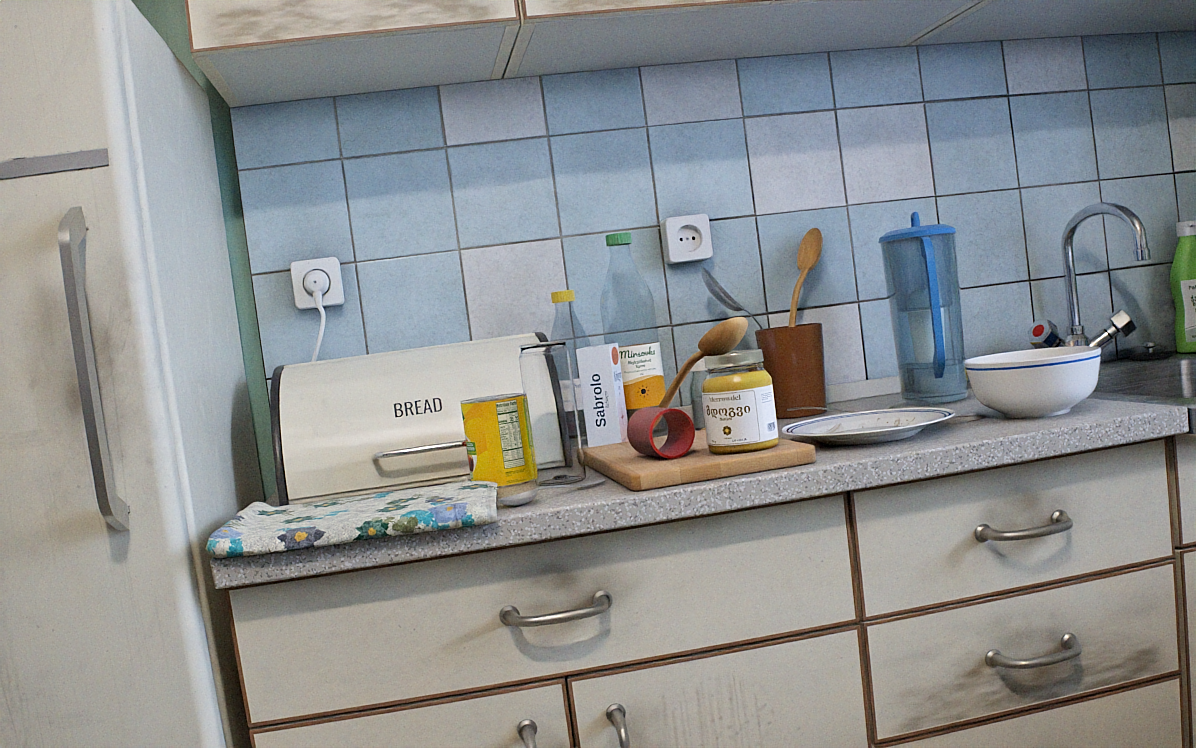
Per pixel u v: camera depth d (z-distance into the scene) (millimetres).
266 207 1580
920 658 1187
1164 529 1231
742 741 1158
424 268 1622
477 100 1623
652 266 1678
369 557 1045
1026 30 1701
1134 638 1231
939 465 1136
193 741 1026
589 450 1361
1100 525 1216
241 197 1574
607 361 1450
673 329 1687
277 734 1078
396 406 1360
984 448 1144
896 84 1728
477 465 1268
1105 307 1808
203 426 1195
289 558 1033
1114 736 1233
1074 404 1255
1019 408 1251
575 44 1479
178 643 1020
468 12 1320
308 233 1592
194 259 1270
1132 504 1222
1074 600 1215
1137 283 1816
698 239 1666
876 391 1742
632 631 1132
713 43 1569
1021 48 1762
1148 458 1222
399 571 1090
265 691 1074
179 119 1279
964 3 1490
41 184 980
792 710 1165
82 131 984
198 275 1283
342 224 1600
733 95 1685
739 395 1147
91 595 1004
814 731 1170
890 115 1729
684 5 1362
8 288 980
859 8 1460
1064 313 1795
